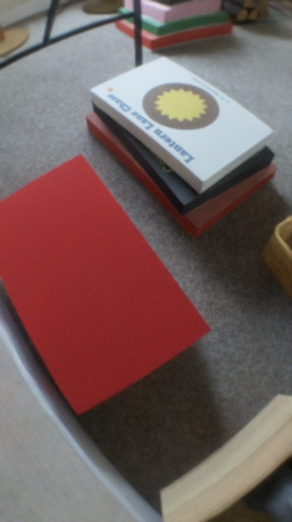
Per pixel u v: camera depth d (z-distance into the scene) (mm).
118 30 944
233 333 553
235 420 492
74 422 474
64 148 712
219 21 874
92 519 260
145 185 652
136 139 585
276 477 351
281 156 702
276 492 298
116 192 662
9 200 523
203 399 510
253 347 542
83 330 441
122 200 654
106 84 592
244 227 630
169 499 383
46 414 419
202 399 510
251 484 285
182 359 538
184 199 533
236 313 566
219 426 489
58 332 440
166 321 445
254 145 527
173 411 503
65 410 480
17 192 529
